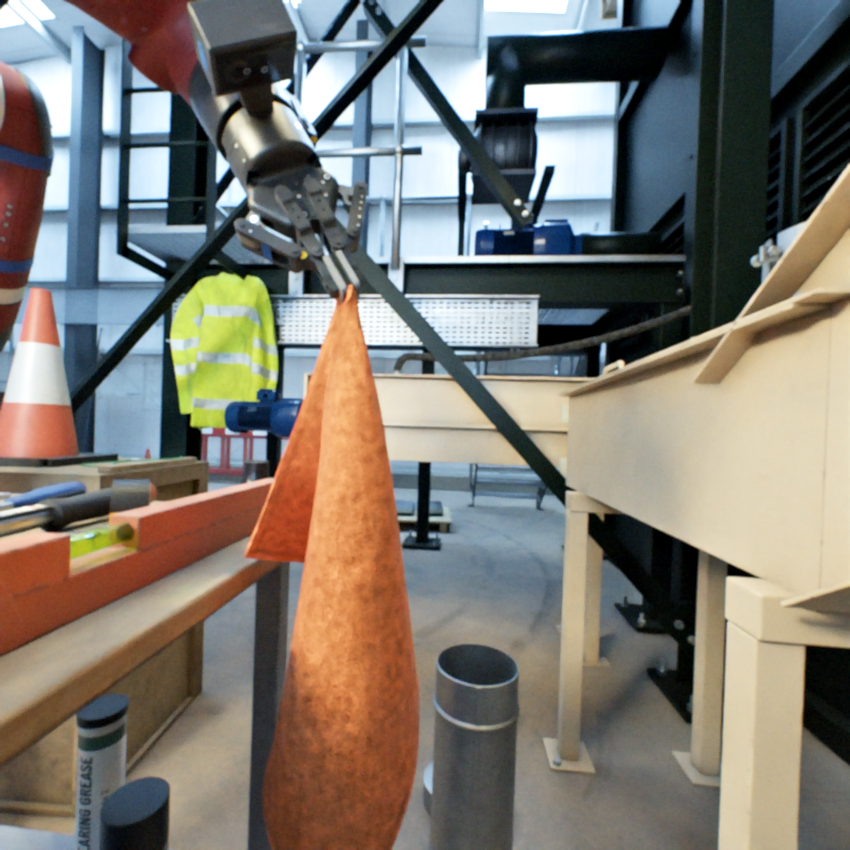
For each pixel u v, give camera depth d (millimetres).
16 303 752
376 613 341
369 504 347
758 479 522
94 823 562
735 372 573
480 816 730
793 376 473
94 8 340
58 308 7187
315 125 1595
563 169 7004
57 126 7907
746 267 1446
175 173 2372
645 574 1560
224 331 2238
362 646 333
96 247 7601
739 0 1445
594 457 1152
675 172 2556
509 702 746
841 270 418
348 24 7051
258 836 591
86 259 7449
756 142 1441
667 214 2541
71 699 211
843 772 1228
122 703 593
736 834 479
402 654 361
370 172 7324
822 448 432
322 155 2242
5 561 225
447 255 7199
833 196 391
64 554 259
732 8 1447
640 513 852
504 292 2267
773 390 502
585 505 1216
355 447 351
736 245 1449
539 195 2754
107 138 7808
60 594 257
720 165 1453
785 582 474
